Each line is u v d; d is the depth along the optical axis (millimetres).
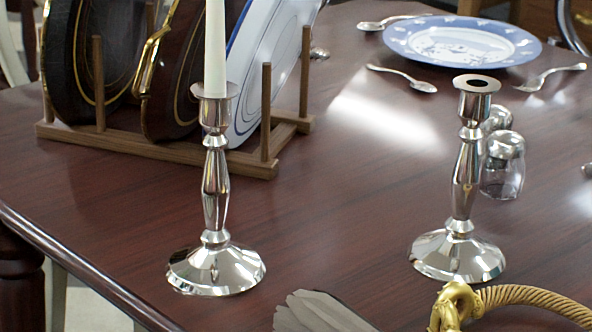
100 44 1327
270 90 1277
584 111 1552
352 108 1533
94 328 2316
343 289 1100
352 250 1172
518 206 1280
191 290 1077
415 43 1772
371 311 1066
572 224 1244
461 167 1099
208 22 992
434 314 1004
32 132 1418
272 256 1154
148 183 1298
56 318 2008
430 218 1245
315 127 1468
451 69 1689
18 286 1516
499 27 1817
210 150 1050
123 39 1419
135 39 1457
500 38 1792
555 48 1794
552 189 1323
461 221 1129
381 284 1112
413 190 1307
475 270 1118
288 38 1348
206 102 1021
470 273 1115
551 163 1391
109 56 1393
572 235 1221
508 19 4223
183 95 1288
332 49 1753
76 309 2379
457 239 1134
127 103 1518
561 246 1197
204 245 1098
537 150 1426
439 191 1308
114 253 1148
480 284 1119
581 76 1680
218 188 1063
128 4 1403
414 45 1763
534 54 1699
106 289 1109
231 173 1331
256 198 1274
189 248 1126
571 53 1775
